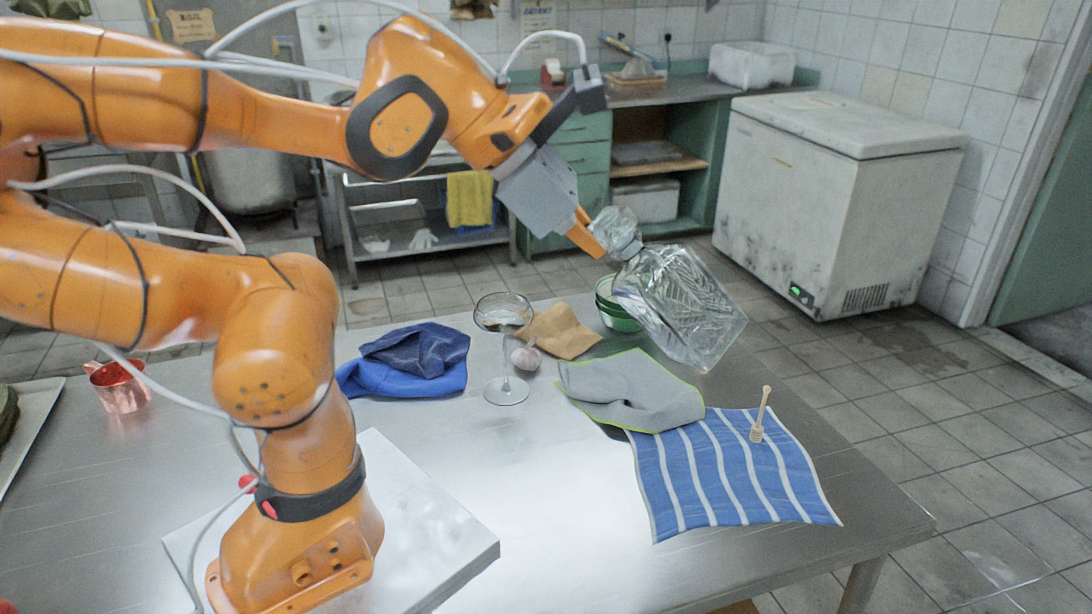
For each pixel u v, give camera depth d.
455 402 1.165
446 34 0.661
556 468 1.022
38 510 0.949
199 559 0.853
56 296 0.598
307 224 3.156
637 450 1.055
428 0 3.256
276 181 2.987
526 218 0.737
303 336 0.639
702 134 3.619
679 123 3.834
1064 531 1.956
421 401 1.167
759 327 2.950
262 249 2.990
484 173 3.100
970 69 2.724
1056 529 1.962
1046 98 2.471
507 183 0.720
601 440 1.079
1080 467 2.189
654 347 1.324
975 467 2.183
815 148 2.751
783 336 2.885
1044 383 2.594
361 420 1.121
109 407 1.127
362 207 3.567
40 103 0.578
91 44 0.583
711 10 3.766
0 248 0.584
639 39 3.707
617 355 1.295
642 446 1.064
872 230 2.739
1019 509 2.027
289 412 0.626
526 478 1.003
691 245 3.730
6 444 1.068
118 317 0.617
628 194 3.654
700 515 0.938
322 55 3.219
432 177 3.032
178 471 1.015
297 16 3.107
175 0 2.923
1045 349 2.806
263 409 0.610
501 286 3.285
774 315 3.044
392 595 0.806
